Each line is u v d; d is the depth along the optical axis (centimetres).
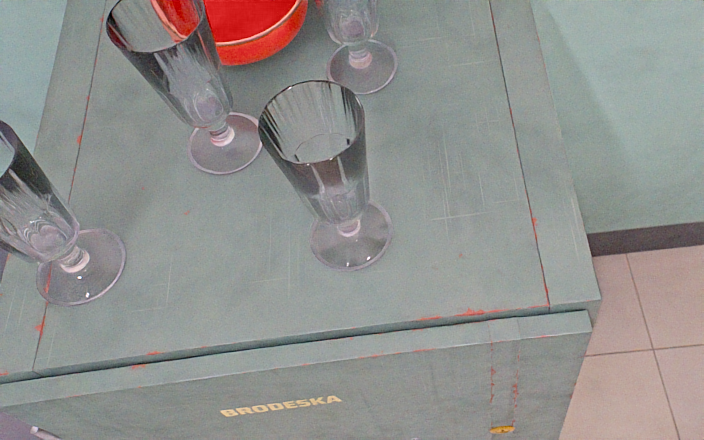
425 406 77.1
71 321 65.1
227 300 65.0
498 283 63.9
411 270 65.1
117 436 74.2
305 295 64.6
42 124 77.1
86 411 66.6
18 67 98.0
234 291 65.4
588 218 148.6
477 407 79.3
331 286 64.9
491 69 76.8
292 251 67.1
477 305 62.9
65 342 64.1
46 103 78.6
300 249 67.1
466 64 77.4
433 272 64.9
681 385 148.4
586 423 145.8
